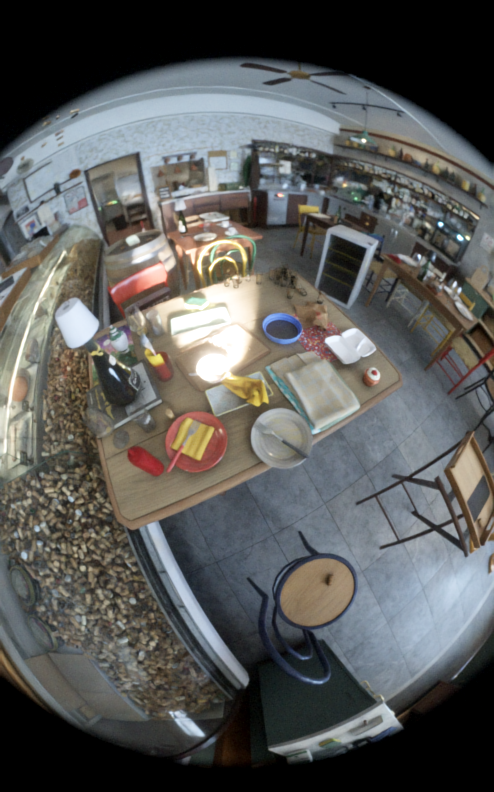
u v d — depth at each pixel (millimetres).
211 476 682
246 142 1871
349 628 882
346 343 904
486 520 462
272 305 1051
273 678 572
